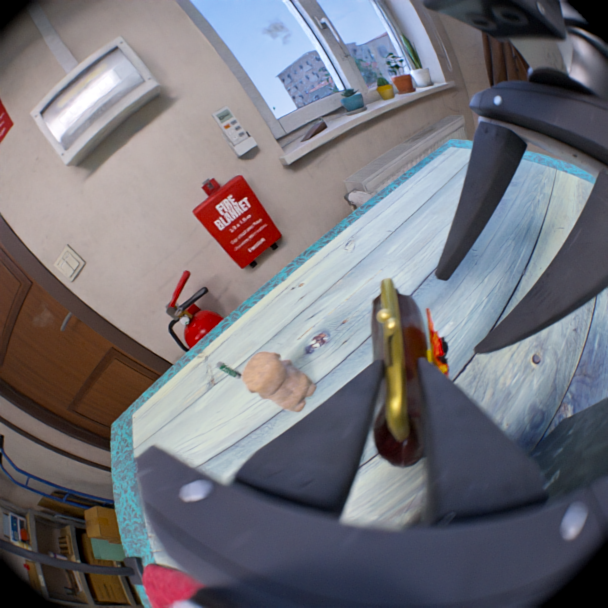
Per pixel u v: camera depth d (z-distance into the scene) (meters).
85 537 0.468
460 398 0.069
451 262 0.130
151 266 0.580
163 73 0.334
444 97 0.770
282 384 0.217
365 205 0.444
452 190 0.343
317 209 0.767
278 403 0.226
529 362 0.138
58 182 0.325
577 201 0.164
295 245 0.793
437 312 0.230
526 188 0.247
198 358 0.385
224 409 0.285
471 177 0.101
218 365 0.282
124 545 0.150
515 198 0.252
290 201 0.706
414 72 0.686
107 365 0.790
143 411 0.364
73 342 0.661
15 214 0.267
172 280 0.632
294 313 0.342
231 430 0.257
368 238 0.370
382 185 0.691
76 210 0.392
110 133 0.350
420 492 0.126
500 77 0.485
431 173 0.410
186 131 0.457
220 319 0.647
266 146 0.582
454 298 0.228
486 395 0.149
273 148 0.594
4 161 0.171
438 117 0.818
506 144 0.069
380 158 0.723
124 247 0.514
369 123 0.687
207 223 0.564
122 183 0.437
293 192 0.696
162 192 0.507
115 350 0.783
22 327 0.484
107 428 0.898
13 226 0.274
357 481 0.159
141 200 0.486
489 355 0.169
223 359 0.352
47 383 0.619
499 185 0.087
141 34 0.221
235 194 0.564
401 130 0.763
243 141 0.518
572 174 0.186
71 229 0.403
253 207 0.609
